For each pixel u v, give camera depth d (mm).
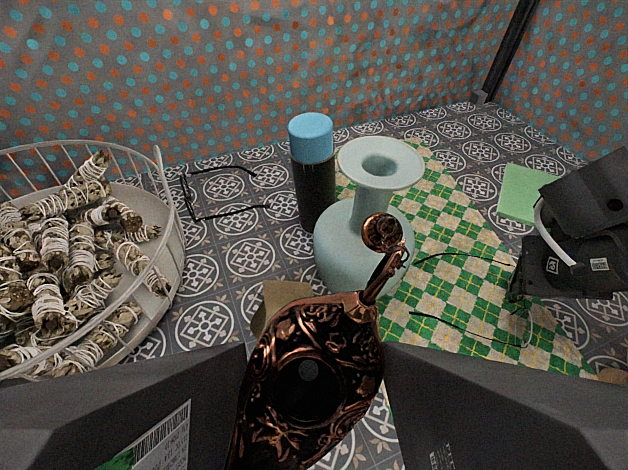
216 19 536
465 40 752
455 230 587
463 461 54
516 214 606
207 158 715
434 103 856
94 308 434
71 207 504
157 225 555
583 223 313
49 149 580
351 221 404
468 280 519
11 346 398
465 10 698
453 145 762
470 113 856
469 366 65
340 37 636
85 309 419
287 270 532
